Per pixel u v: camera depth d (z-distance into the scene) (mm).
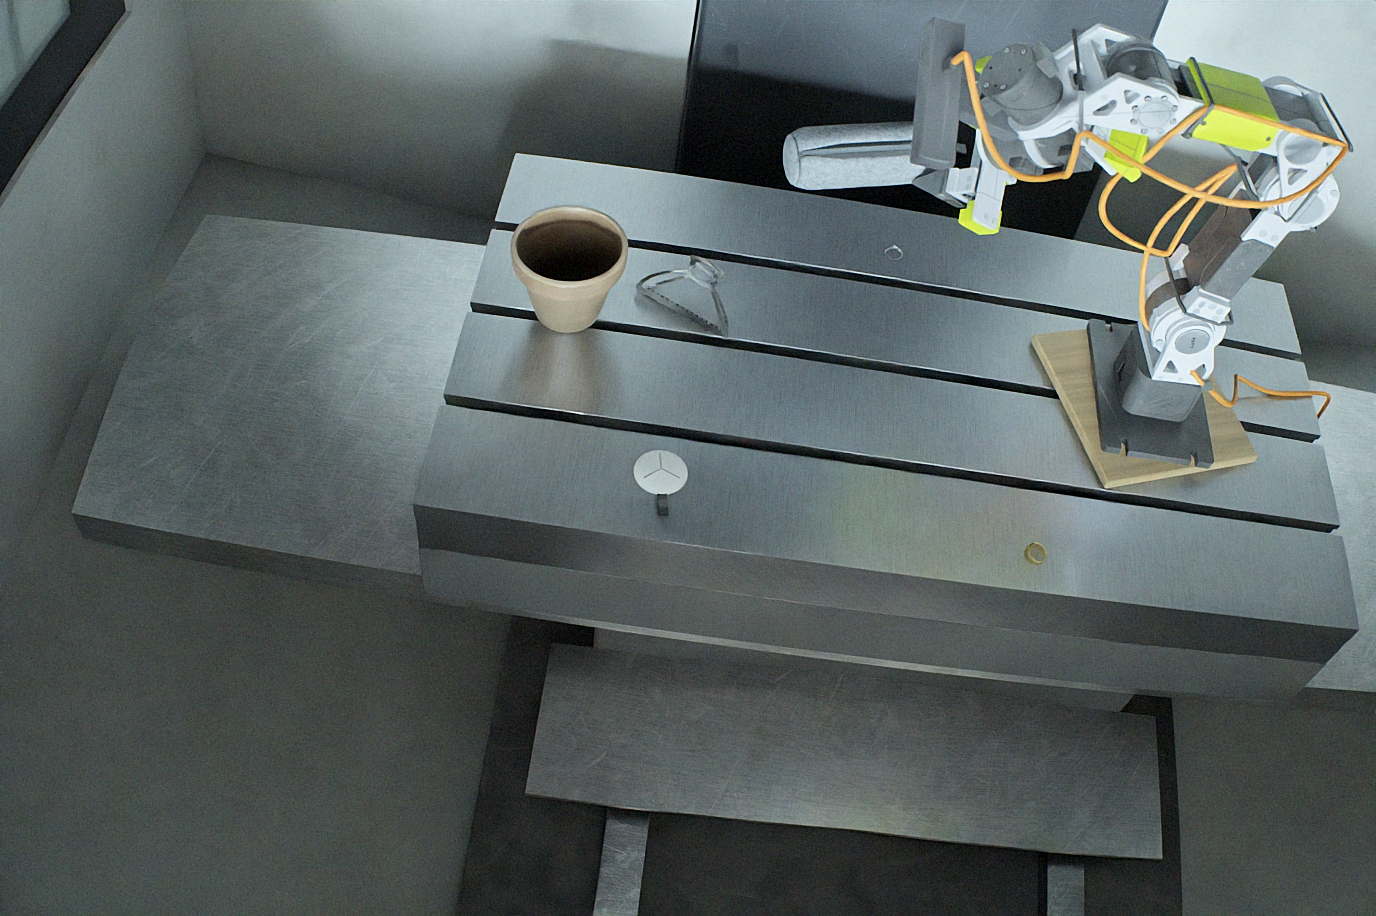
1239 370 1398
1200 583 1214
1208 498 1280
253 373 1396
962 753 1353
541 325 1322
